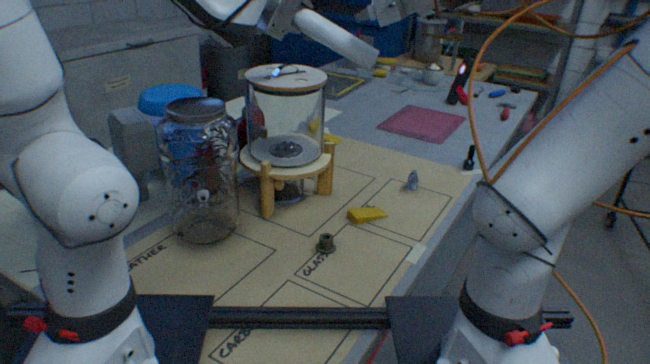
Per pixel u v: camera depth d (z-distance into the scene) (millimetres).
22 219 1125
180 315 832
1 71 453
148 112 1244
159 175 1353
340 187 1345
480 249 678
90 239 525
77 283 604
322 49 4232
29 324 628
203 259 1029
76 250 559
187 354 758
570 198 523
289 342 837
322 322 866
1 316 1273
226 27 752
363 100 2040
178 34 3338
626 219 3008
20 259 996
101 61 2882
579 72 3913
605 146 504
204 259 1029
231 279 976
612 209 624
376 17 916
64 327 623
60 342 628
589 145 510
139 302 855
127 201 532
